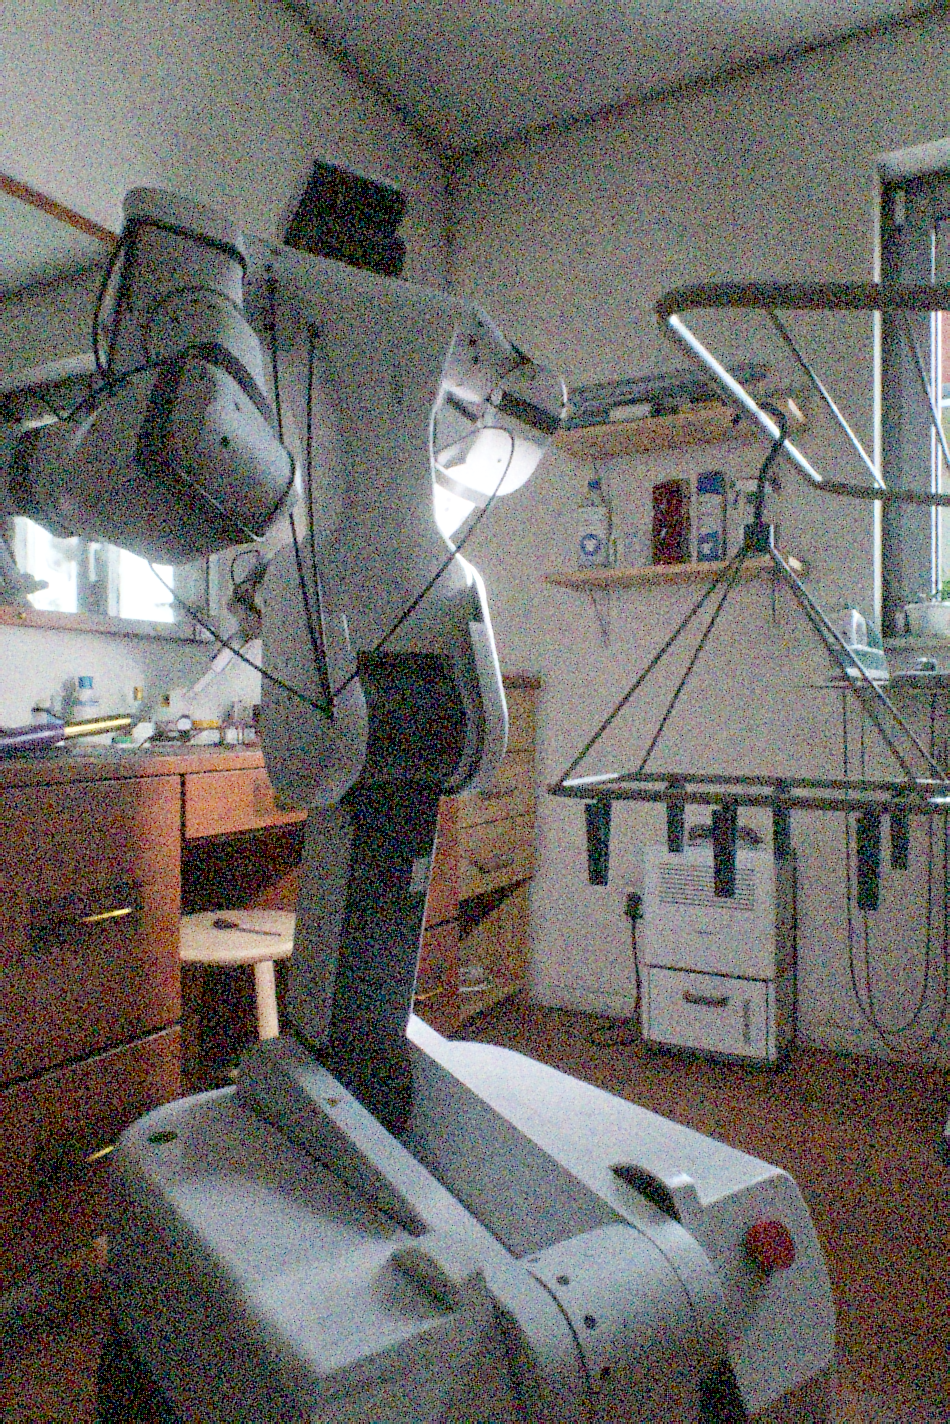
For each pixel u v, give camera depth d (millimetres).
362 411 1021
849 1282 1412
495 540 2806
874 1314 1337
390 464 1034
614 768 2635
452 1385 691
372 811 1006
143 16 1880
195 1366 786
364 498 1010
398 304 1065
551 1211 925
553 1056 2332
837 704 2365
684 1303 785
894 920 2306
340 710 934
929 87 2268
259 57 2166
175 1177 925
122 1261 937
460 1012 2415
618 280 2629
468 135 2760
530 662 2753
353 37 2357
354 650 981
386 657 1042
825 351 2378
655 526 2393
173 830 1356
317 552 978
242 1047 1914
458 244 2862
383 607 1007
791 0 2236
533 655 2749
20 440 827
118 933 1273
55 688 1708
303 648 962
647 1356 749
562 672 2707
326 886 1038
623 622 2623
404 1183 862
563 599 2706
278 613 1006
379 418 1032
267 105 2189
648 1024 2353
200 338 786
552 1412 695
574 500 2690
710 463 2511
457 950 2037
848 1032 2346
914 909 2285
